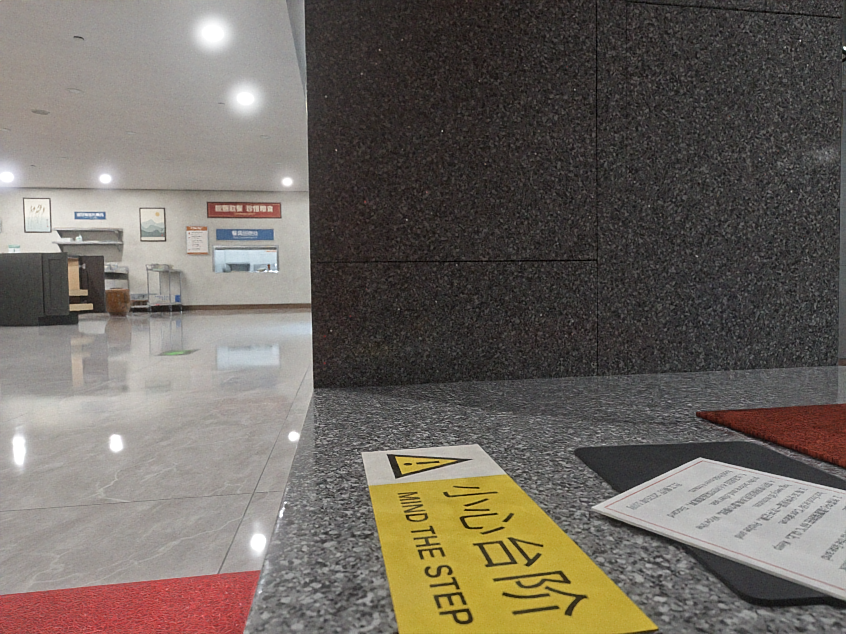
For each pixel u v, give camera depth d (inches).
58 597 24.78
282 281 462.37
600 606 9.28
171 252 447.15
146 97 236.46
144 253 443.80
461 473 16.09
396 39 31.14
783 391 27.91
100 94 232.10
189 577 26.38
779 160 35.43
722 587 9.88
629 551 11.28
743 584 9.72
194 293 451.14
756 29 34.84
